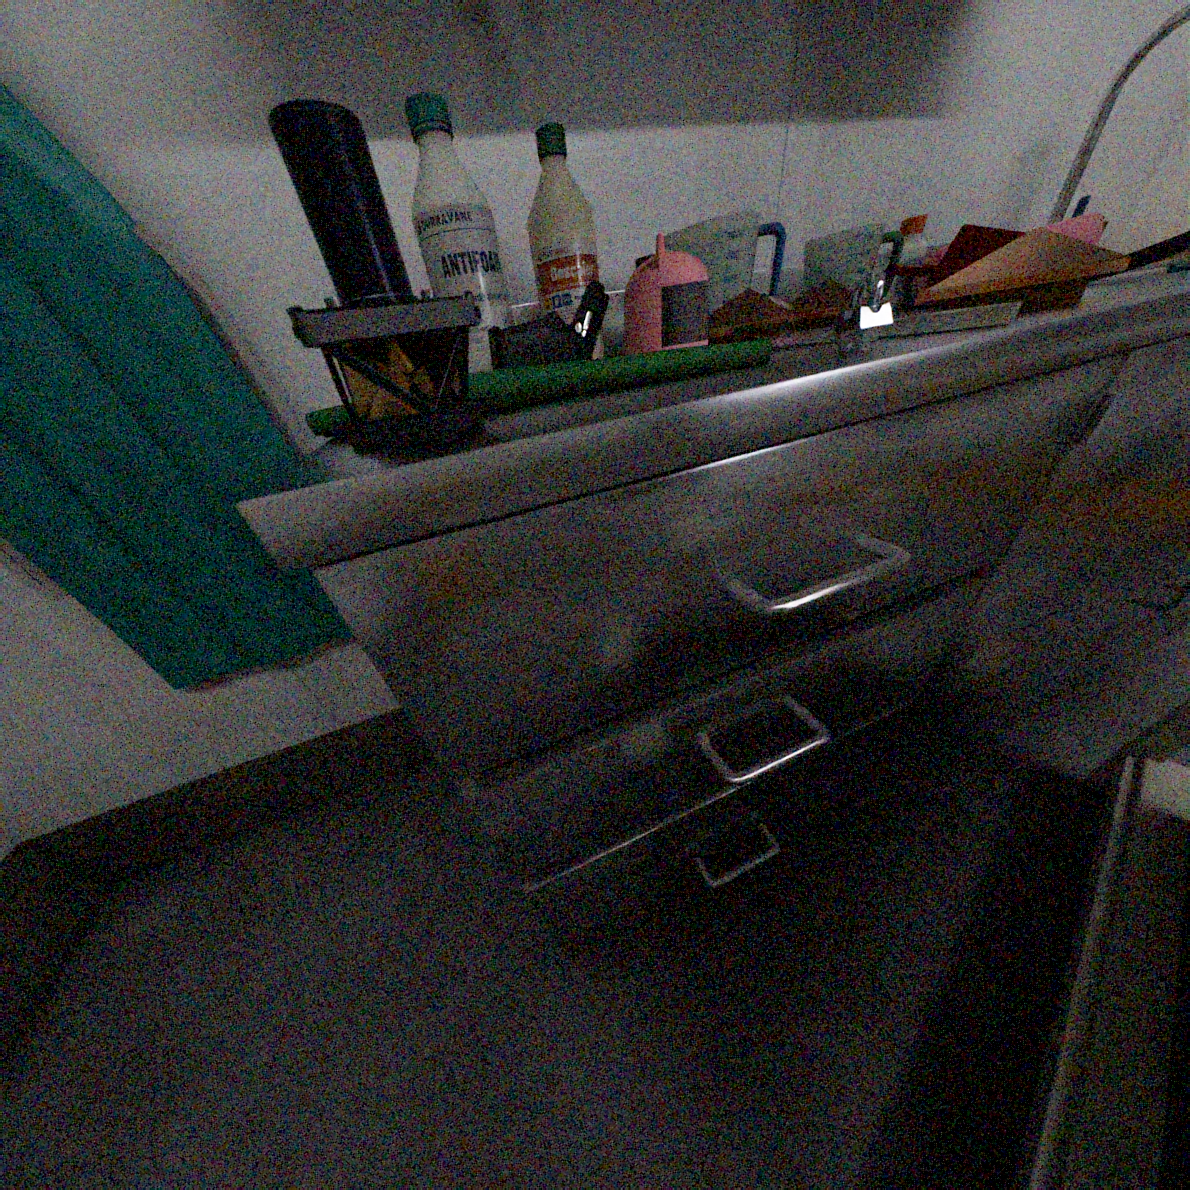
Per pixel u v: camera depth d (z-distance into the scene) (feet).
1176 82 2.603
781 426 0.623
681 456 0.587
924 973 1.965
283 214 1.535
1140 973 1.561
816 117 1.991
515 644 0.716
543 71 1.579
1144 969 1.569
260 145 1.429
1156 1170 1.223
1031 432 0.946
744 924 2.228
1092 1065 1.399
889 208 2.366
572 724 0.908
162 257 1.414
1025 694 2.414
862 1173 1.539
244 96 1.363
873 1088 1.701
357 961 2.349
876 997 1.921
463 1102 1.836
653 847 1.518
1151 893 1.751
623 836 1.428
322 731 2.916
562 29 1.539
